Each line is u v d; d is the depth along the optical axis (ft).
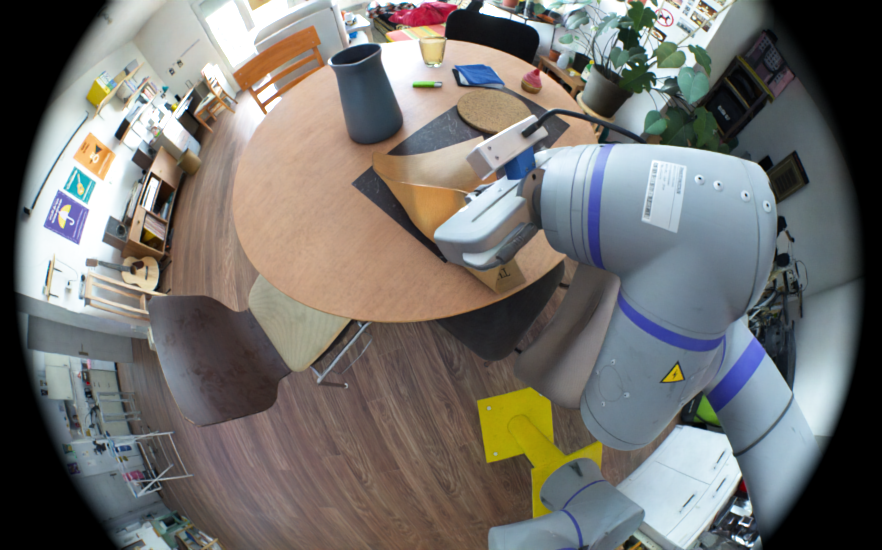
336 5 2.213
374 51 0.941
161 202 3.813
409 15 3.946
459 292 1.158
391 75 1.699
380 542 2.182
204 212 4.168
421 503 2.583
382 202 1.293
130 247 2.040
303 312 2.018
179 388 0.702
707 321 0.195
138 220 2.232
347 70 0.861
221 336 1.494
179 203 4.397
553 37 3.432
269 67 1.700
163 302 0.951
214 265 3.736
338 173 1.365
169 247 3.829
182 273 3.690
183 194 4.494
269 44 2.109
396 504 2.563
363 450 2.885
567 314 1.523
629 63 1.463
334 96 1.636
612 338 0.424
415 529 2.361
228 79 5.110
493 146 0.535
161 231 3.413
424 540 2.252
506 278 1.159
